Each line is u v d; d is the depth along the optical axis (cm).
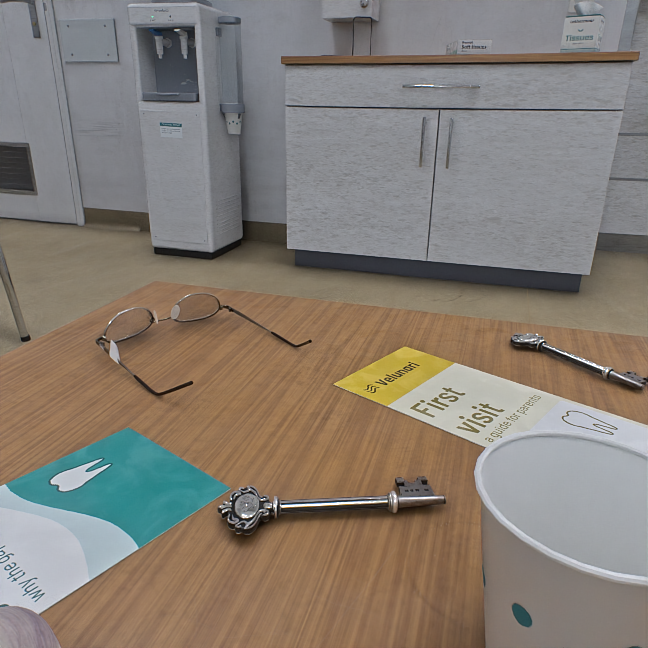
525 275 216.3
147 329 53.6
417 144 206.8
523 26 219.2
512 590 18.6
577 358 47.0
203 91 223.8
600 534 22.7
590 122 188.7
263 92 256.7
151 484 32.0
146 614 24.1
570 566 16.2
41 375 44.5
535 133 194.4
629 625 16.7
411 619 24.1
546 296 208.1
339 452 35.3
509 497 22.7
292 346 50.4
